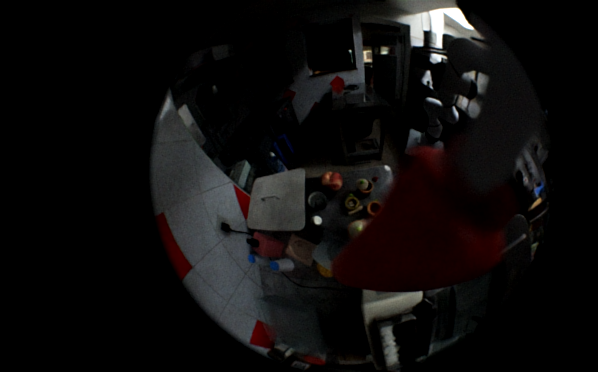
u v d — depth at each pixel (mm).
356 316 198
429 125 637
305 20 468
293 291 264
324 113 2026
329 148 1919
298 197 418
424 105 556
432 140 675
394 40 1029
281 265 280
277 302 204
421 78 1467
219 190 255
